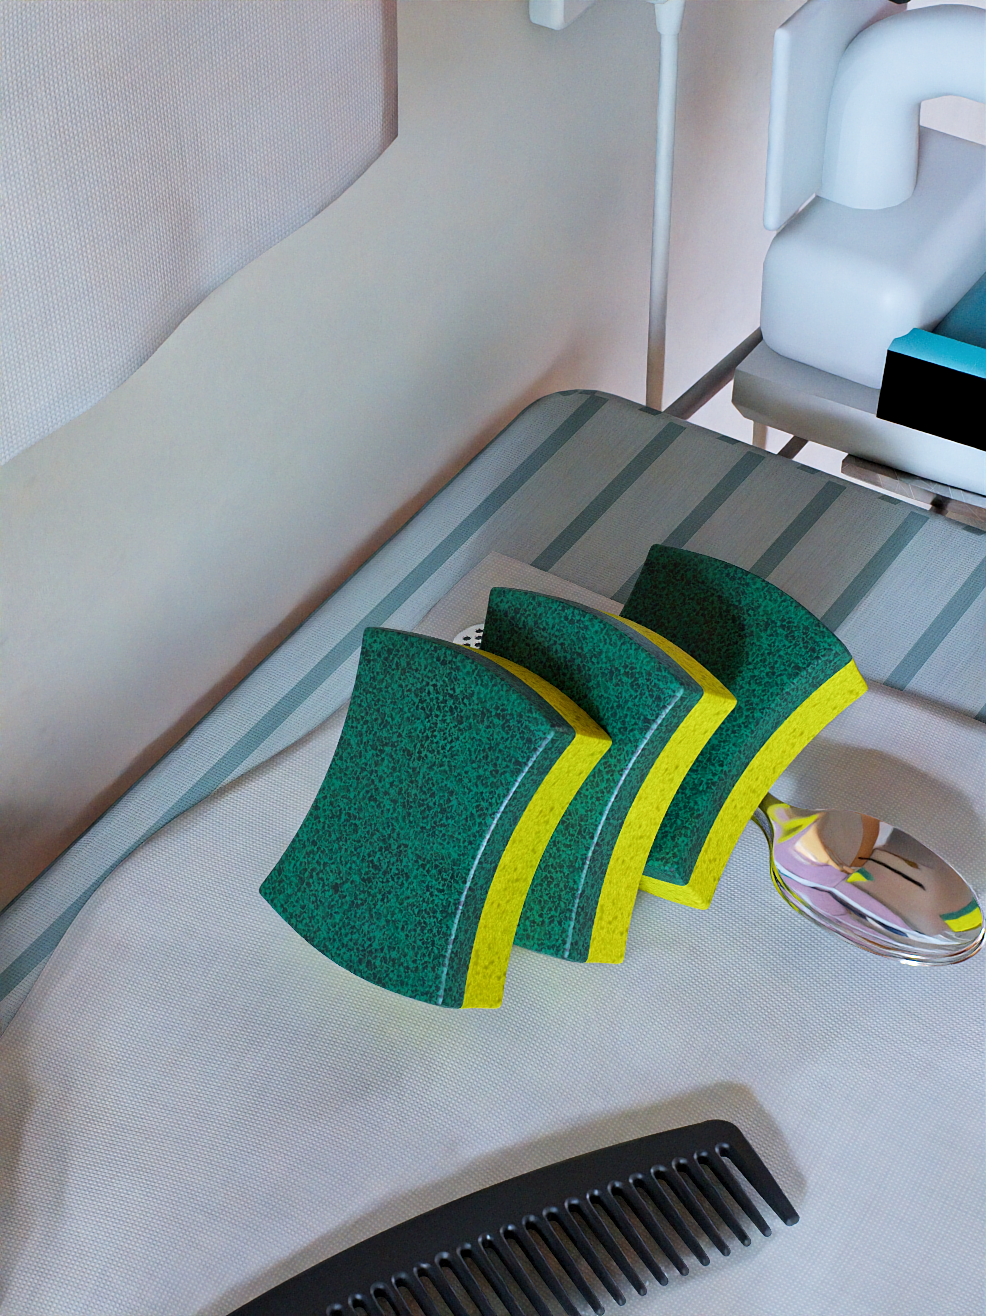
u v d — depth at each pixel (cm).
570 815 78.0
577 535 95.0
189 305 63.8
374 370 94.7
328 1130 76.9
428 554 94.4
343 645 91.2
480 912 77.0
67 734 86.8
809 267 96.7
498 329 101.1
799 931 82.0
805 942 81.7
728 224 114.7
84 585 84.6
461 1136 76.8
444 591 93.0
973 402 95.7
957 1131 76.7
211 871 83.9
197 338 85.1
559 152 100.3
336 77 65.5
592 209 104.0
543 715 75.7
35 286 58.6
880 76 94.9
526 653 79.5
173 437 85.9
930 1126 76.9
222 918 82.6
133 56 58.7
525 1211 74.0
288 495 92.9
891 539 94.7
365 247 91.4
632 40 102.0
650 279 103.9
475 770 76.6
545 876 78.2
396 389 96.4
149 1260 73.9
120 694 88.5
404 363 96.3
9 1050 79.0
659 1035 79.2
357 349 93.3
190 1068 78.5
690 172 109.9
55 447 80.9
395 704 78.4
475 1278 73.4
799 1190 75.4
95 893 83.3
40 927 82.5
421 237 94.2
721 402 120.6
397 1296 72.2
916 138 97.7
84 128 58.1
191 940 81.9
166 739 91.8
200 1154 76.4
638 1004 80.1
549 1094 77.8
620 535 95.0
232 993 80.5
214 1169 76.0
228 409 87.9
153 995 80.4
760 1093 77.7
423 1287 72.4
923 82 94.2
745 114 112.3
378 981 77.6
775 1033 79.3
